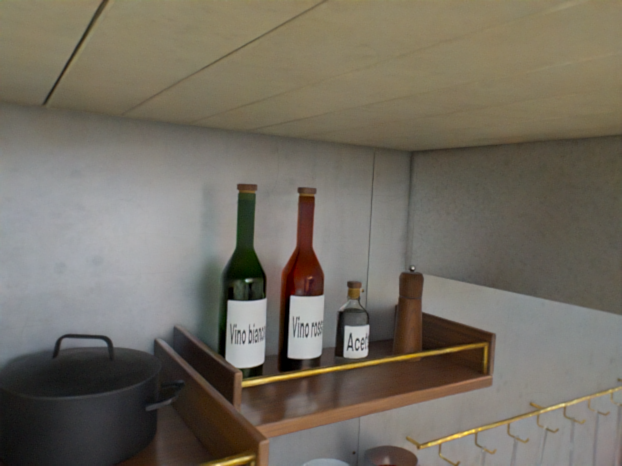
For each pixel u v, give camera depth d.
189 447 0.635
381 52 0.386
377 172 1.059
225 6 0.307
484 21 0.311
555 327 1.440
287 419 0.685
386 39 0.355
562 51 0.363
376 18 0.315
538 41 0.343
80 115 0.756
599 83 0.447
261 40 0.373
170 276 0.847
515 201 0.881
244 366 0.780
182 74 0.489
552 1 0.276
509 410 1.359
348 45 0.372
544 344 1.419
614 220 0.740
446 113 0.637
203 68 0.473
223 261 0.895
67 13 0.333
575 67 0.401
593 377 1.567
